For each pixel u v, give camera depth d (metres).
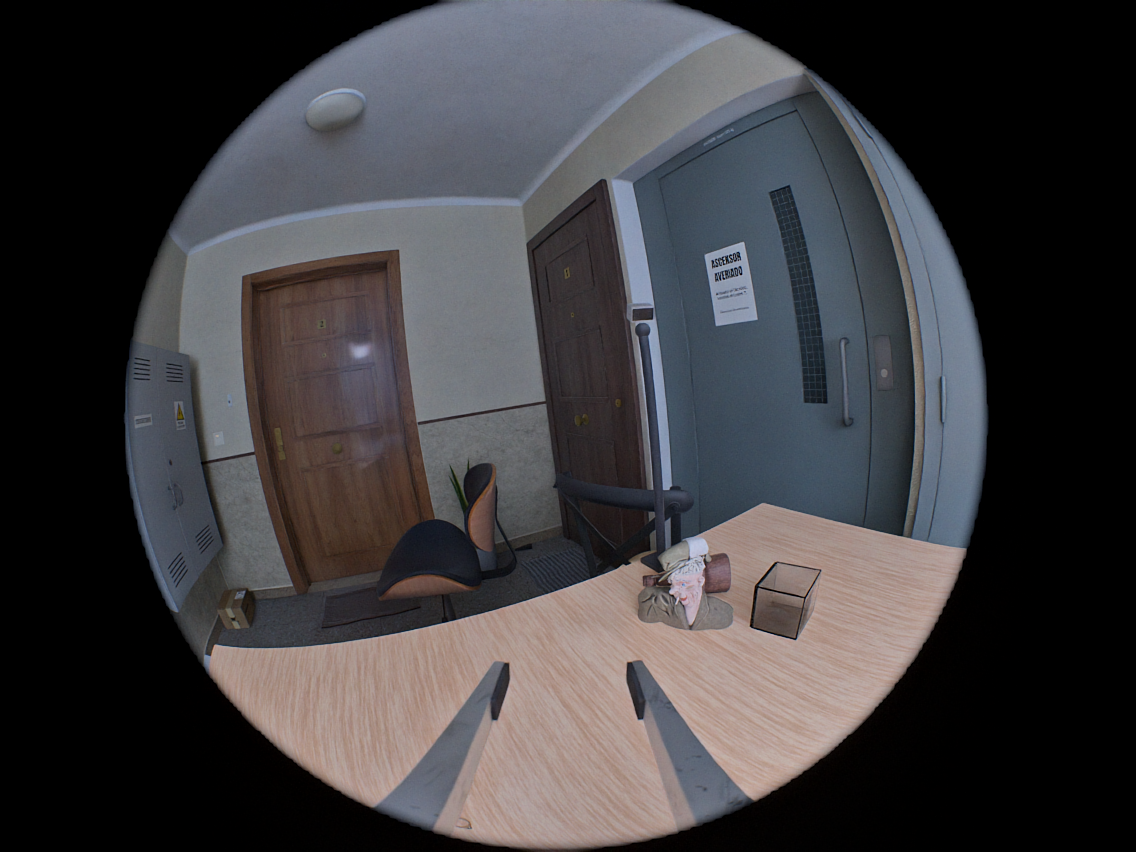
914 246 0.537
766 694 0.318
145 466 0.822
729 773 0.216
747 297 1.273
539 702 0.387
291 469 2.134
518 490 2.686
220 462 1.779
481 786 0.248
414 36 0.730
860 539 0.581
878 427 0.878
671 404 1.768
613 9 0.692
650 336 1.753
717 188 1.250
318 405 2.206
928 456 0.618
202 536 1.330
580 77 1.214
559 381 2.456
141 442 0.804
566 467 2.587
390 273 2.216
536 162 2.022
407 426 2.331
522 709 0.376
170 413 1.181
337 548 2.280
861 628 0.352
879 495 0.884
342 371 2.260
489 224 2.485
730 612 0.478
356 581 2.260
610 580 0.675
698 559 0.488
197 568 1.147
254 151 1.012
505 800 0.227
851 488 0.991
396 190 2.034
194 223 1.228
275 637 1.488
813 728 0.225
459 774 0.060
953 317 0.478
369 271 2.271
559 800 0.227
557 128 1.657
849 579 0.477
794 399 1.172
